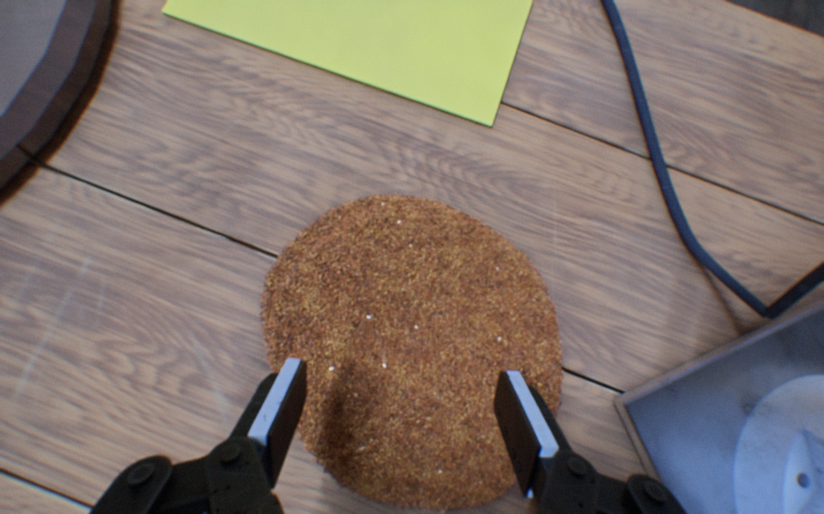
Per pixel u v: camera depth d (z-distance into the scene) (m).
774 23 0.239
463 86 0.212
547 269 0.195
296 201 0.194
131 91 0.202
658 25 0.233
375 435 0.157
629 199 0.207
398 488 0.154
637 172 0.210
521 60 0.221
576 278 0.195
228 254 0.187
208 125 0.200
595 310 0.192
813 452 0.151
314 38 0.212
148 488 0.075
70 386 0.170
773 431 0.162
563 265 0.196
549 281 0.194
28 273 0.179
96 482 0.162
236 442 0.088
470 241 0.178
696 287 0.198
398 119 0.208
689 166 0.213
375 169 0.201
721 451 0.172
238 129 0.201
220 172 0.195
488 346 0.168
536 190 0.204
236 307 0.181
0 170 0.178
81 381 0.170
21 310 0.175
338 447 0.157
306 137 0.202
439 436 0.159
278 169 0.197
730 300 0.198
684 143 0.216
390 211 0.179
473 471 0.157
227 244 0.188
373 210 0.185
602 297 0.194
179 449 0.167
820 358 0.184
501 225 0.199
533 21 0.227
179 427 0.169
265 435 0.092
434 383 0.163
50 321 0.175
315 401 0.160
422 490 0.155
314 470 0.169
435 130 0.208
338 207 0.189
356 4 0.219
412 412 0.160
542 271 0.195
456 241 0.179
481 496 0.155
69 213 0.186
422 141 0.206
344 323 0.165
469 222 0.187
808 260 0.206
